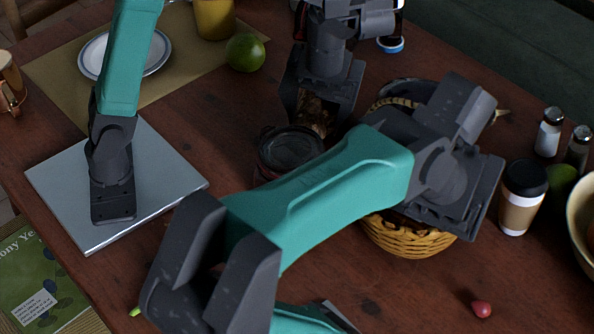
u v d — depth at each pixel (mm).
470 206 791
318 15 1023
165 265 593
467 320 917
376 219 932
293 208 575
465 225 779
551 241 966
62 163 1261
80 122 1337
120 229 1135
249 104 1286
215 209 569
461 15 1326
